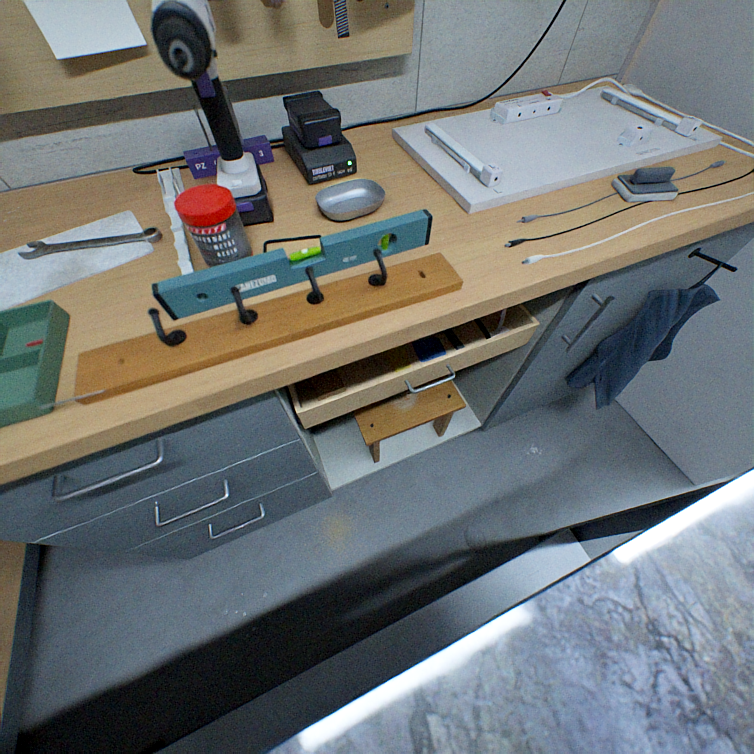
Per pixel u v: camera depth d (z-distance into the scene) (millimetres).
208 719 874
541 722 324
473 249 524
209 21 391
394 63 719
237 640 963
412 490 1188
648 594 380
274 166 675
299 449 674
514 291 477
